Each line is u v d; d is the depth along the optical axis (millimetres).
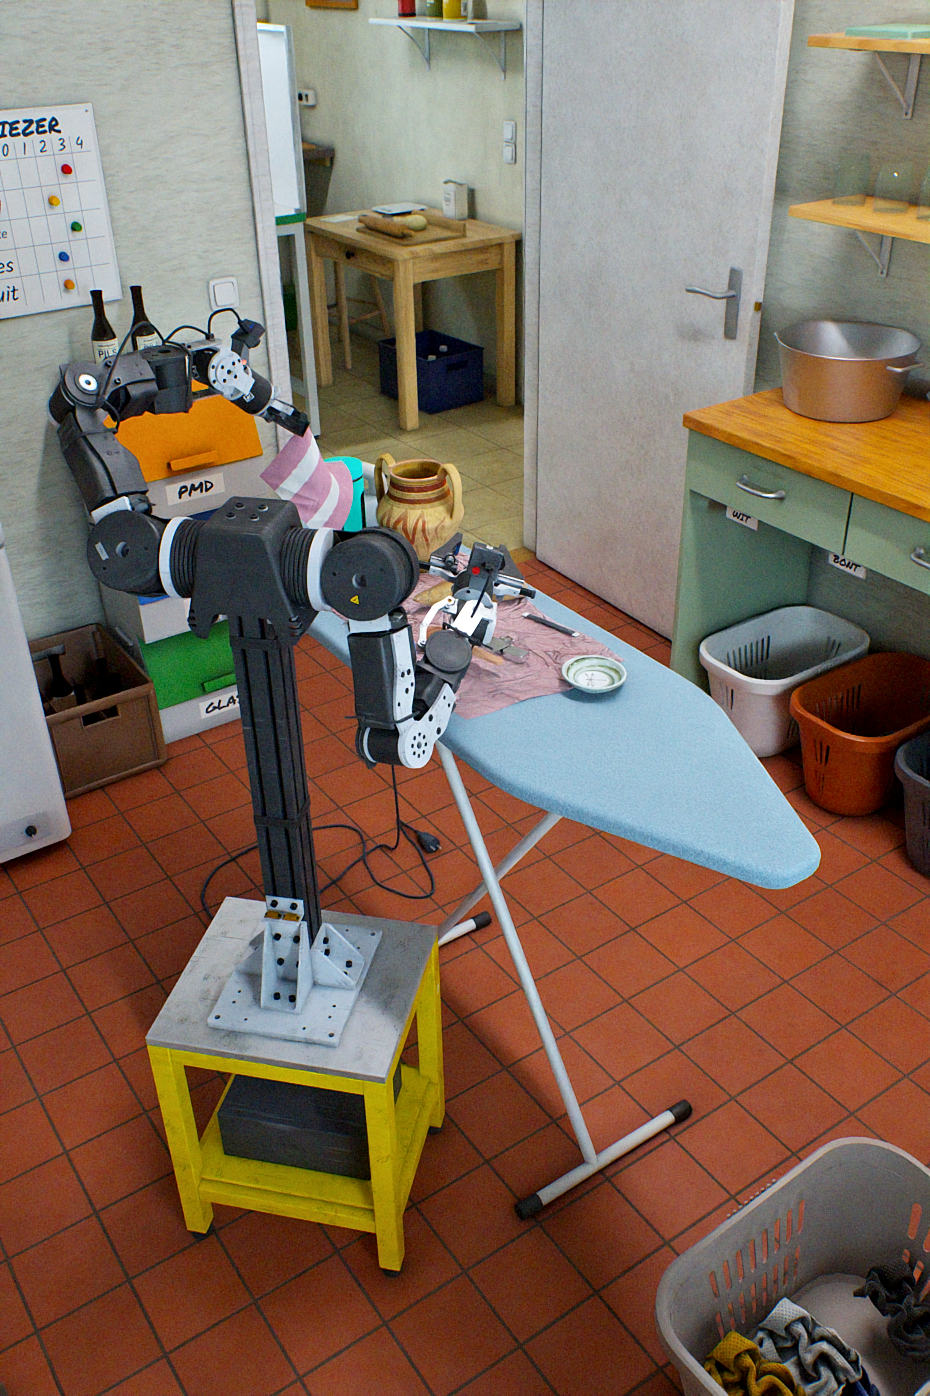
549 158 3529
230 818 3024
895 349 2874
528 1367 1857
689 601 3135
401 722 1527
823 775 3060
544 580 4100
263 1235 2053
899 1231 1893
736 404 2907
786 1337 1804
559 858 2872
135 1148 2205
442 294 5888
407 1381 1842
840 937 2632
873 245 2903
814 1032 2408
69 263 2943
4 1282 1989
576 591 4028
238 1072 1801
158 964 2599
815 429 2754
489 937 2651
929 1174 1830
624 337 3484
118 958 2616
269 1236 2051
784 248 3122
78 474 1572
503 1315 1927
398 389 5299
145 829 2993
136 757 3165
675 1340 1622
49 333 2998
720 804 1586
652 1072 2331
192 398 1695
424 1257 2014
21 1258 2025
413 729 1542
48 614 3310
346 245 5318
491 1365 1861
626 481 3673
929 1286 1956
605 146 3315
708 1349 1824
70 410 1570
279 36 4553
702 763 1665
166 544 1514
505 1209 2087
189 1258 2020
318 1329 1913
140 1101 2294
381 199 6071
